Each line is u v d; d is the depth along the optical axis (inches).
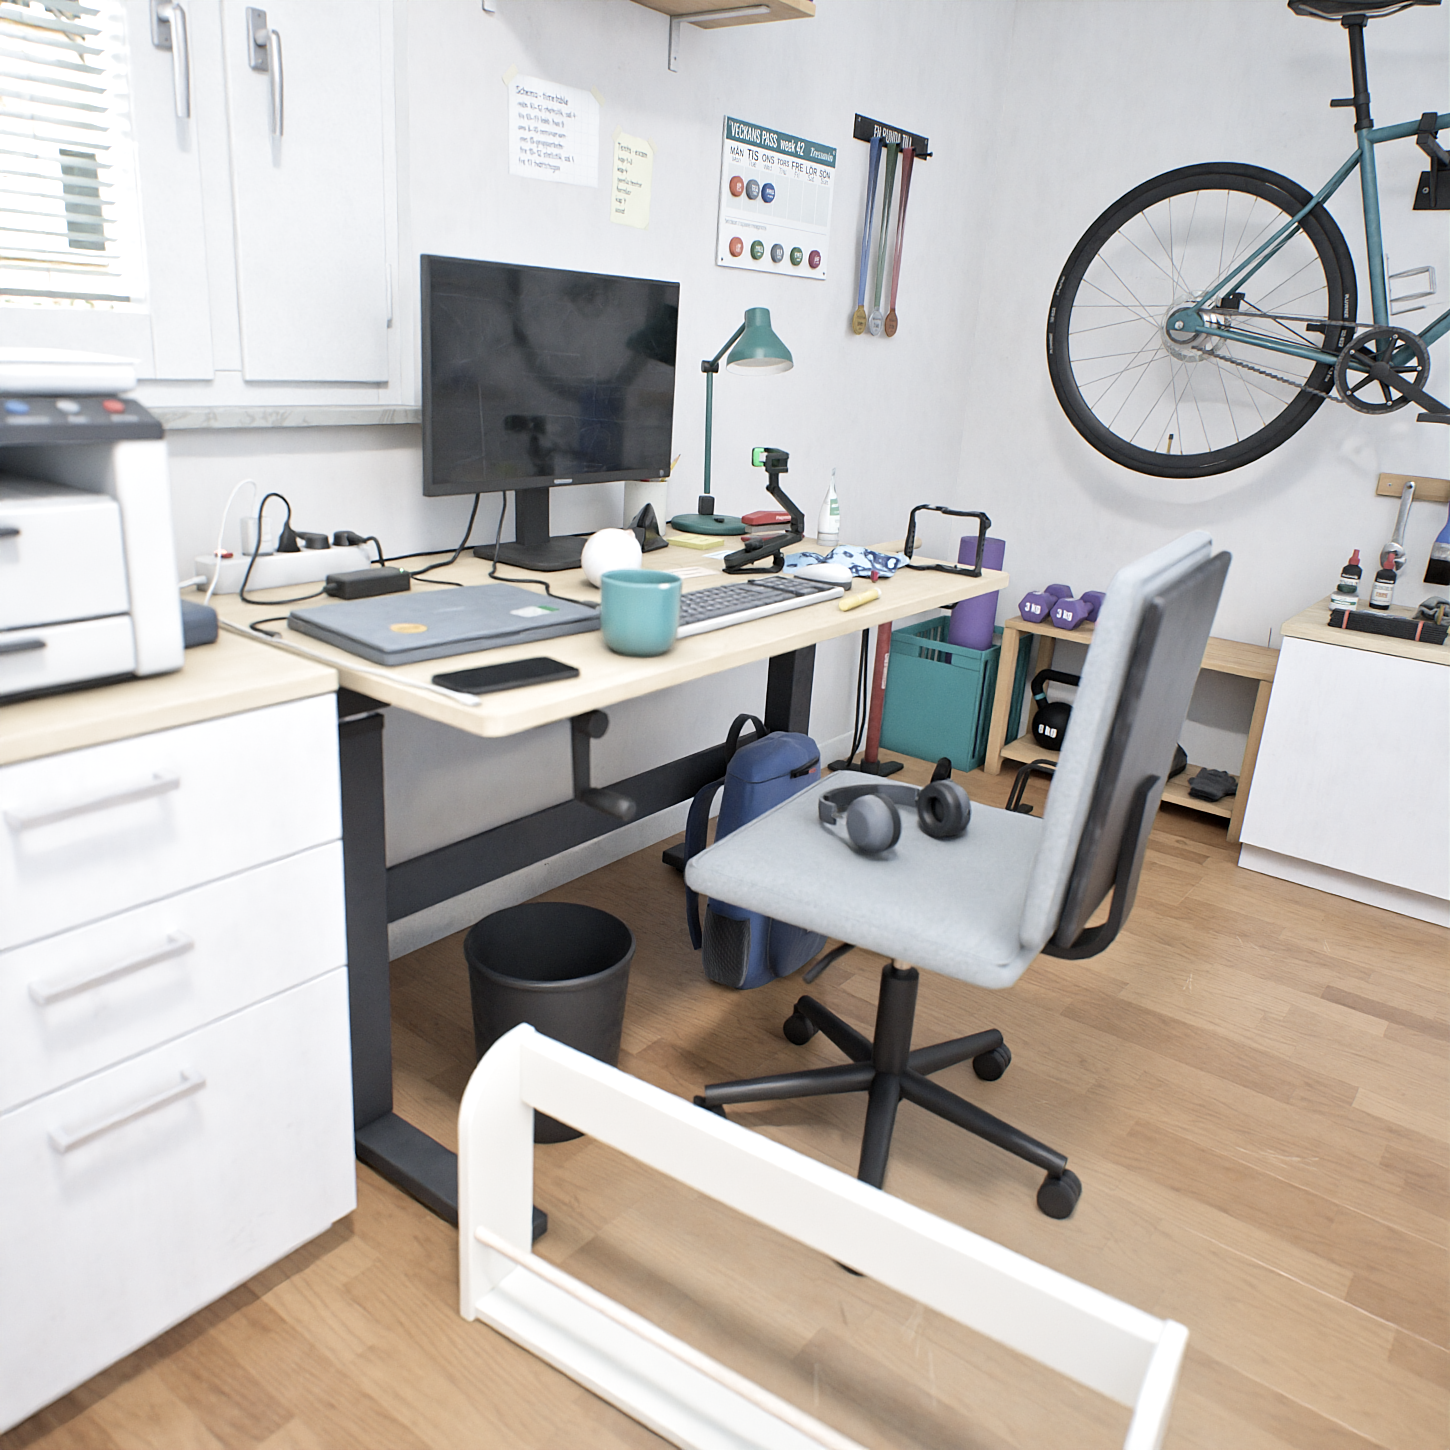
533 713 46.67
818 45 96.97
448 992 79.68
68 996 41.21
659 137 85.16
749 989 82.47
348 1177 55.64
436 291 63.57
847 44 100.00
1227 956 91.49
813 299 104.85
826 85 99.06
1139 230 117.99
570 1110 51.24
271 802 47.32
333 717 48.73
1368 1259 61.12
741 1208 47.04
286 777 47.60
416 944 84.65
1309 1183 66.54
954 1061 70.04
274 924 48.85
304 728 47.73
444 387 65.51
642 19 81.21
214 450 64.24
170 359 61.86
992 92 120.99
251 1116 50.26
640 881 97.45
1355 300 99.11
